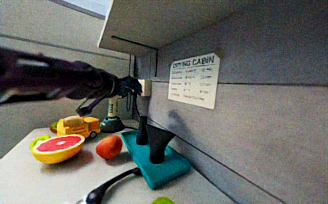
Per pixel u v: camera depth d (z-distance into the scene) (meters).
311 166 0.169
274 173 0.202
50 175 0.274
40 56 0.160
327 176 0.158
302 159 0.176
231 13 0.253
